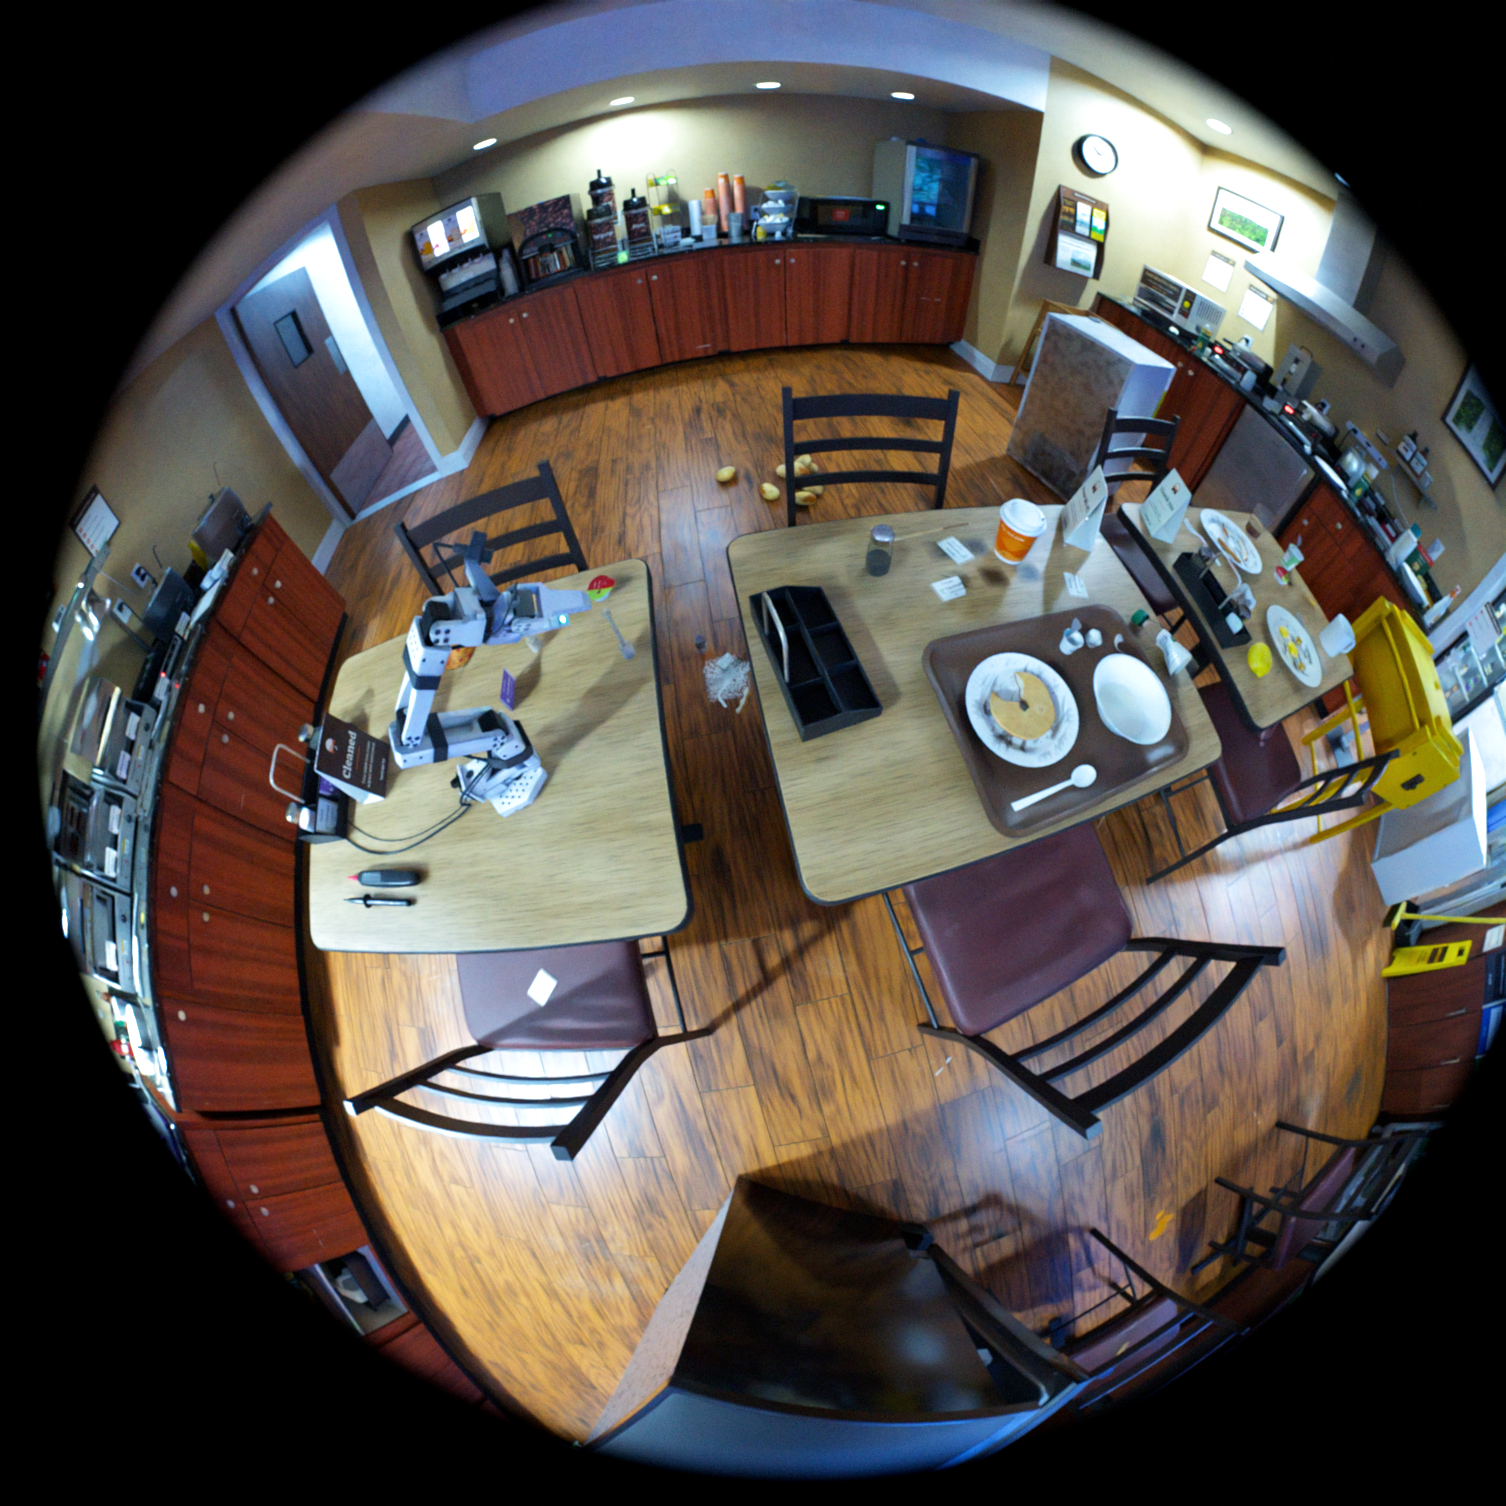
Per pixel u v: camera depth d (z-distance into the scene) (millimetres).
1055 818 566
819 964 1165
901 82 738
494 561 1817
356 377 1882
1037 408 1761
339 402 1697
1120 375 1276
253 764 960
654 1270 683
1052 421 1733
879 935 1196
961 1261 695
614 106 853
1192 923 1139
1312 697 670
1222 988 423
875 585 751
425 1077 462
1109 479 1154
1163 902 1182
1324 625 774
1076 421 1617
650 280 1912
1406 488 704
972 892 789
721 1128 952
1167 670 690
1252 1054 872
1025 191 1279
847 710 651
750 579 757
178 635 699
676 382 2489
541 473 791
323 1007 942
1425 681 530
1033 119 777
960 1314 377
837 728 634
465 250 1237
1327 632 713
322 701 1507
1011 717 624
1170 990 510
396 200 677
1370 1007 757
